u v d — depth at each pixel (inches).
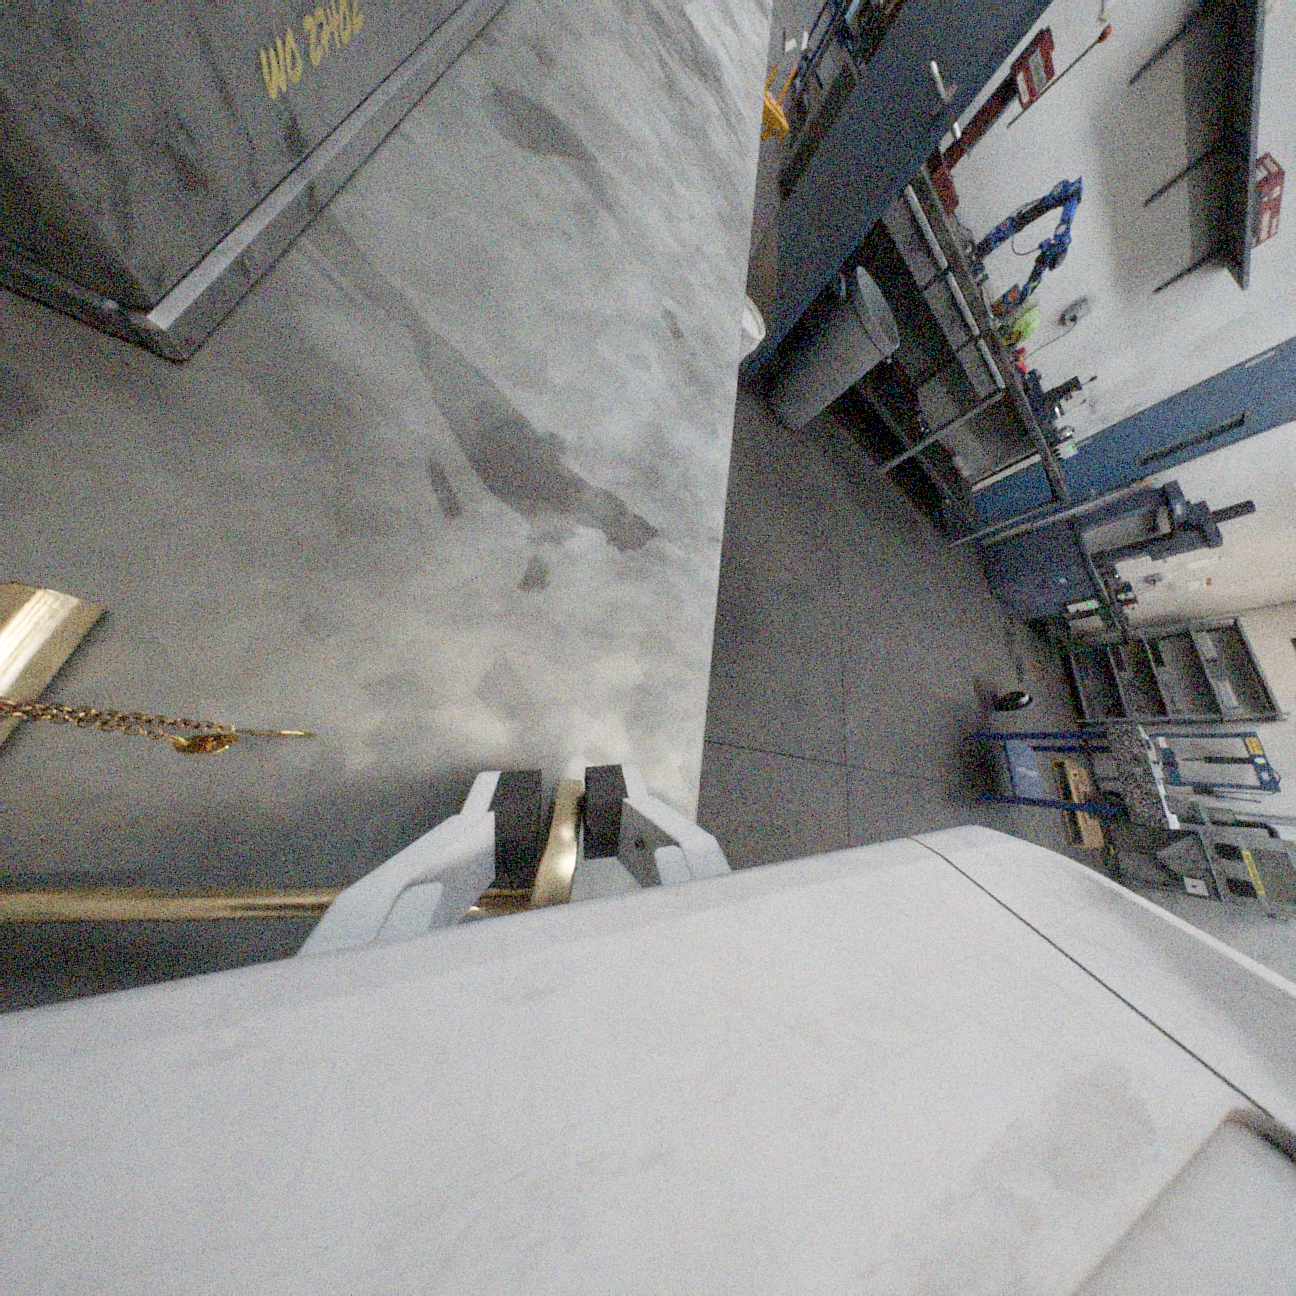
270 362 4.27
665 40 12.31
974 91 40.34
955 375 106.87
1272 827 174.12
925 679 99.07
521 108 7.59
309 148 4.43
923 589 113.40
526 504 5.79
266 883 3.43
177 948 3.08
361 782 3.97
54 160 2.55
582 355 7.15
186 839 3.22
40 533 3.11
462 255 6.05
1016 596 168.78
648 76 11.09
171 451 3.65
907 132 47.20
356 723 4.05
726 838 47.70
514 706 5.06
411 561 4.69
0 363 3.17
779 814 54.50
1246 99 58.12
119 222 2.98
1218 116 63.50
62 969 2.76
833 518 86.39
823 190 63.73
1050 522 157.31
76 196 2.71
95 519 3.29
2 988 2.62
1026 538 161.12
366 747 4.05
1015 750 107.04
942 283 69.05
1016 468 134.02
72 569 3.16
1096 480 135.10
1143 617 222.26
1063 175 71.19
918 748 87.45
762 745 55.47
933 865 2.38
